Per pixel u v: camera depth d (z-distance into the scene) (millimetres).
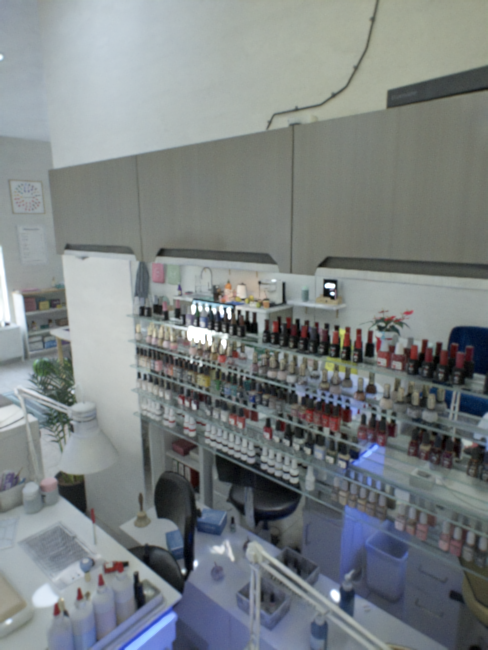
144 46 1733
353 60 1197
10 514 1680
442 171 794
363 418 1314
